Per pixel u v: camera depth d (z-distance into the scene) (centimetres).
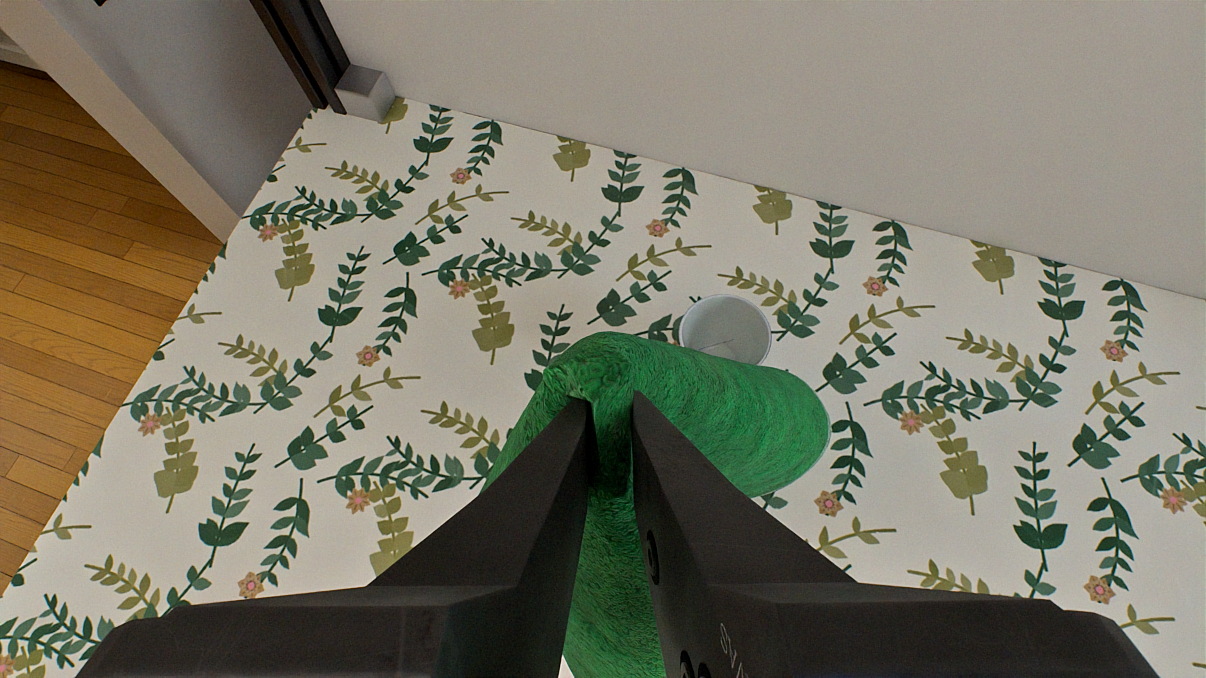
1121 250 54.9
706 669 7.4
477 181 64.3
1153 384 54.0
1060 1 39.1
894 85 48.1
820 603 5.1
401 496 52.7
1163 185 48.0
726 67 51.7
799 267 59.3
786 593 5.9
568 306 58.7
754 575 7.3
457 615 5.3
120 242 170.2
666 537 9.2
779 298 58.2
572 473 10.1
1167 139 44.6
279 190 64.8
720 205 62.2
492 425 54.7
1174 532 49.4
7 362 157.9
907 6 42.5
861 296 58.0
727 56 50.7
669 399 15.5
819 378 55.2
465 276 60.2
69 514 53.0
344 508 52.5
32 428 151.1
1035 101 45.5
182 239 169.8
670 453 10.0
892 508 50.9
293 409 55.9
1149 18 38.2
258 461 54.2
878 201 59.4
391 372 56.8
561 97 60.9
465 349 57.4
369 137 66.9
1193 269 54.1
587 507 11.9
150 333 159.5
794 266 59.4
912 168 54.6
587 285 59.4
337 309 59.4
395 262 61.1
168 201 174.7
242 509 52.7
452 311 58.9
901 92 48.4
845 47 46.7
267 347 58.2
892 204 59.1
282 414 55.7
